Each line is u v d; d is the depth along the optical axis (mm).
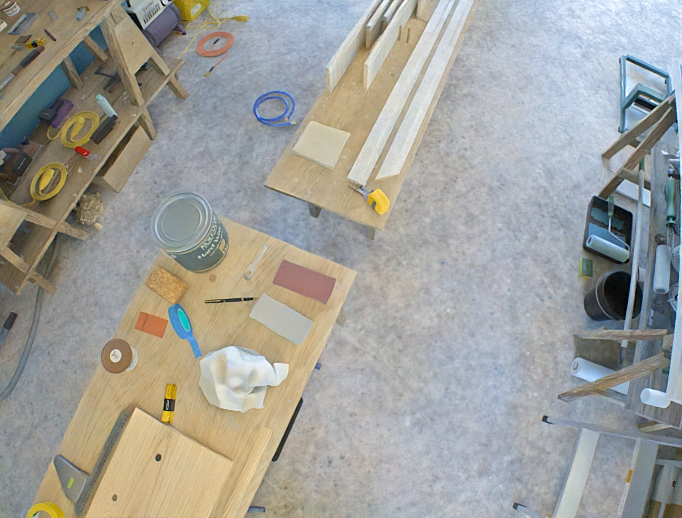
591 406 1542
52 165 1776
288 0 2605
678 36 2543
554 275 1780
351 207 1347
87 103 1941
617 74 2321
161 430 813
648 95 1963
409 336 1693
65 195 1710
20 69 1225
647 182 1691
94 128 1859
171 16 2296
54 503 749
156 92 1949
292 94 2223
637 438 1076
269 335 911
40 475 1448
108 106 1803
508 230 1873
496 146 2064
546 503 1397
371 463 1496
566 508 1189
